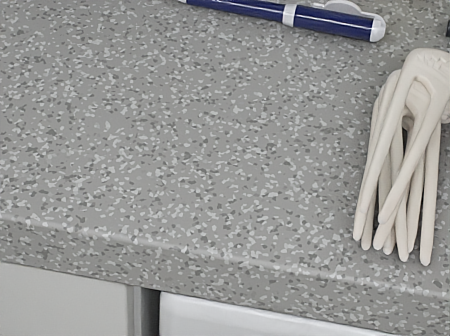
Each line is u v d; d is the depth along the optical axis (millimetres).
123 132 620
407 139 623
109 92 640
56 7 686
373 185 570
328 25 673
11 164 600
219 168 606
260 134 624
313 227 582
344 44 678
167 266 580
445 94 612
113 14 685
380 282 561
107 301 649
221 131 624
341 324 623
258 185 599
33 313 671
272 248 571
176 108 634
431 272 566
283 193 596
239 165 608
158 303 753
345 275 563
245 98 642
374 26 669
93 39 669
